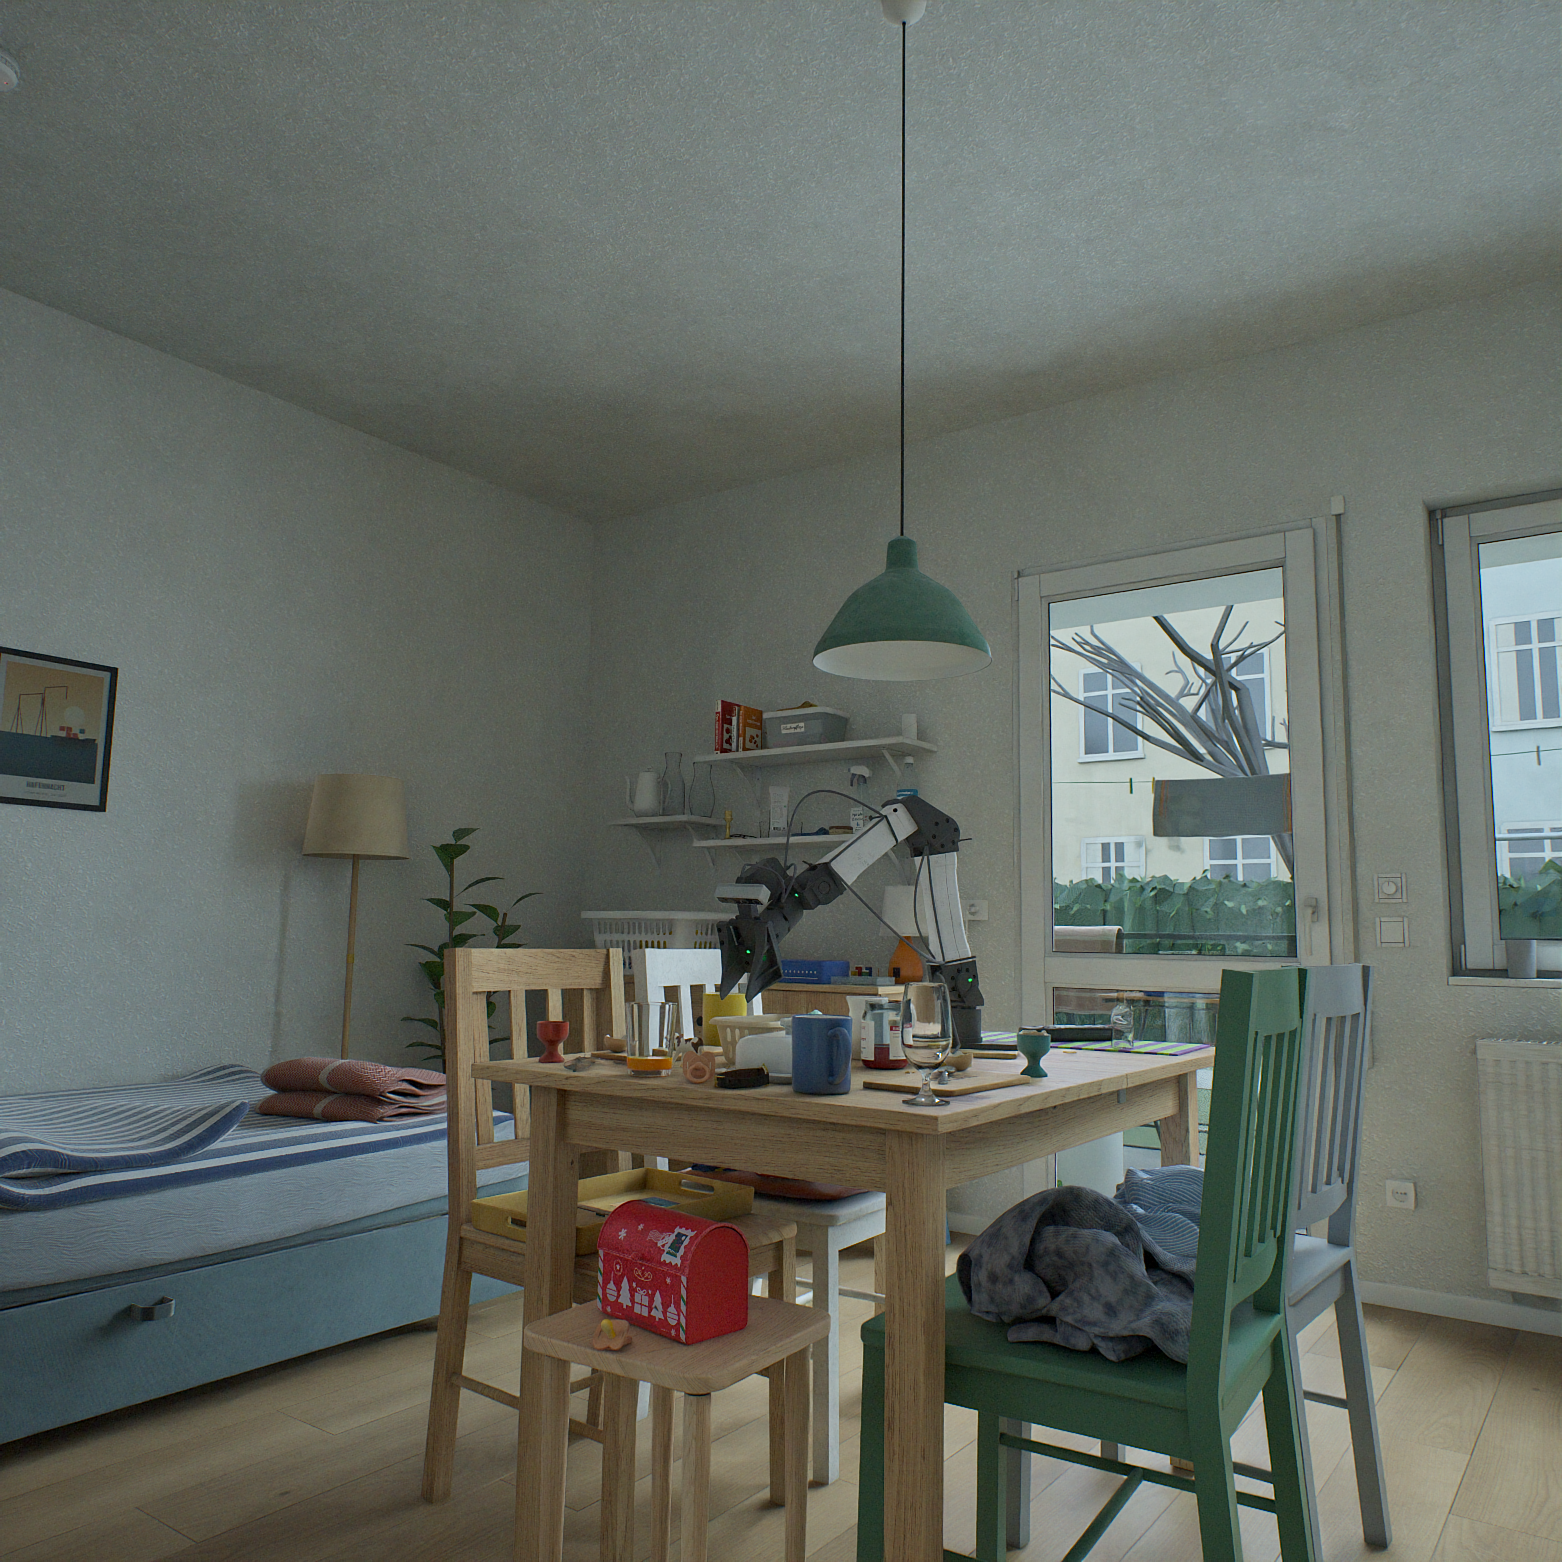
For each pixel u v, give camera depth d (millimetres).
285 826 4067
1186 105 2621
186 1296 2348
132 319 3621
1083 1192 1569
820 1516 1997
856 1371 2670
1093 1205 1562
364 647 4360
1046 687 4004
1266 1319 1605
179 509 3836
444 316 3572
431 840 4548
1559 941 3196
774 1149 1601
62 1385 2160
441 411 4224
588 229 3119
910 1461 1419
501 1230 1976
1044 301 3433
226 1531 1916
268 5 2381
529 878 4931
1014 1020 3939
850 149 2786
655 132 2738
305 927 4104
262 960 3971
